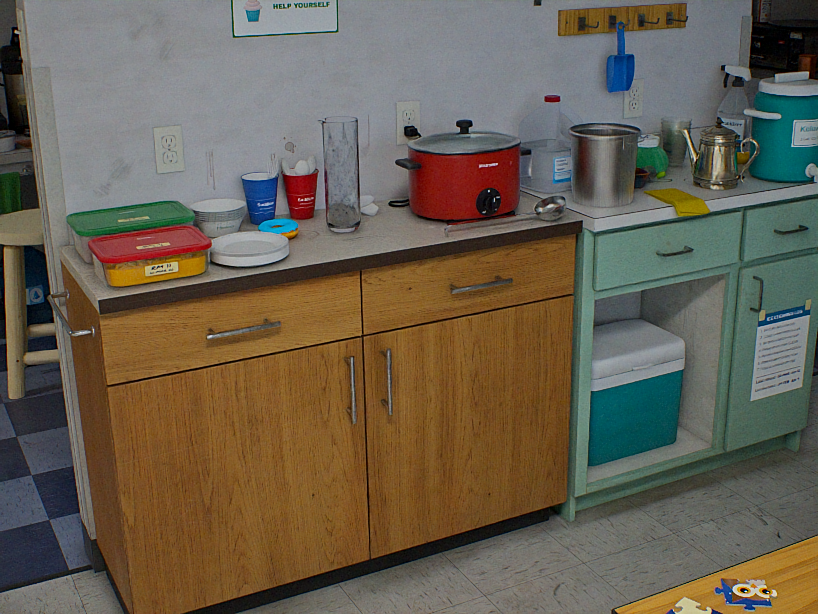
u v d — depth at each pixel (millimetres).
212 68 2658
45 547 3019
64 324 2380
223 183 2756
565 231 2730
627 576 2847
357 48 2816
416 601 2761
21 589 2828
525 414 2873
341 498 2682
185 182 2710
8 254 3843
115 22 2522
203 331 2388
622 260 2868
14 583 2854
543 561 2921
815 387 3941
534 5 3014
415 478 2768
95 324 2313
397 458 2725
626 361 3118
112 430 2358
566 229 2730
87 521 2860
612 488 3202
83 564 2937
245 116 2732
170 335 2356
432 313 2649
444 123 2996
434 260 2608
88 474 2794
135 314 2306
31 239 3792
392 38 2853
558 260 2777
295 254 2510
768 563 1580
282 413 2538
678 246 2944
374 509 2738
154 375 2365
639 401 3187
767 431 3329
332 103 2829
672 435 3296
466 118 3023
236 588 2618
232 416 2481
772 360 3245
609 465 3189
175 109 2646
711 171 3010
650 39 3232
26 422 3775
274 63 2726
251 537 2596
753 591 1510
